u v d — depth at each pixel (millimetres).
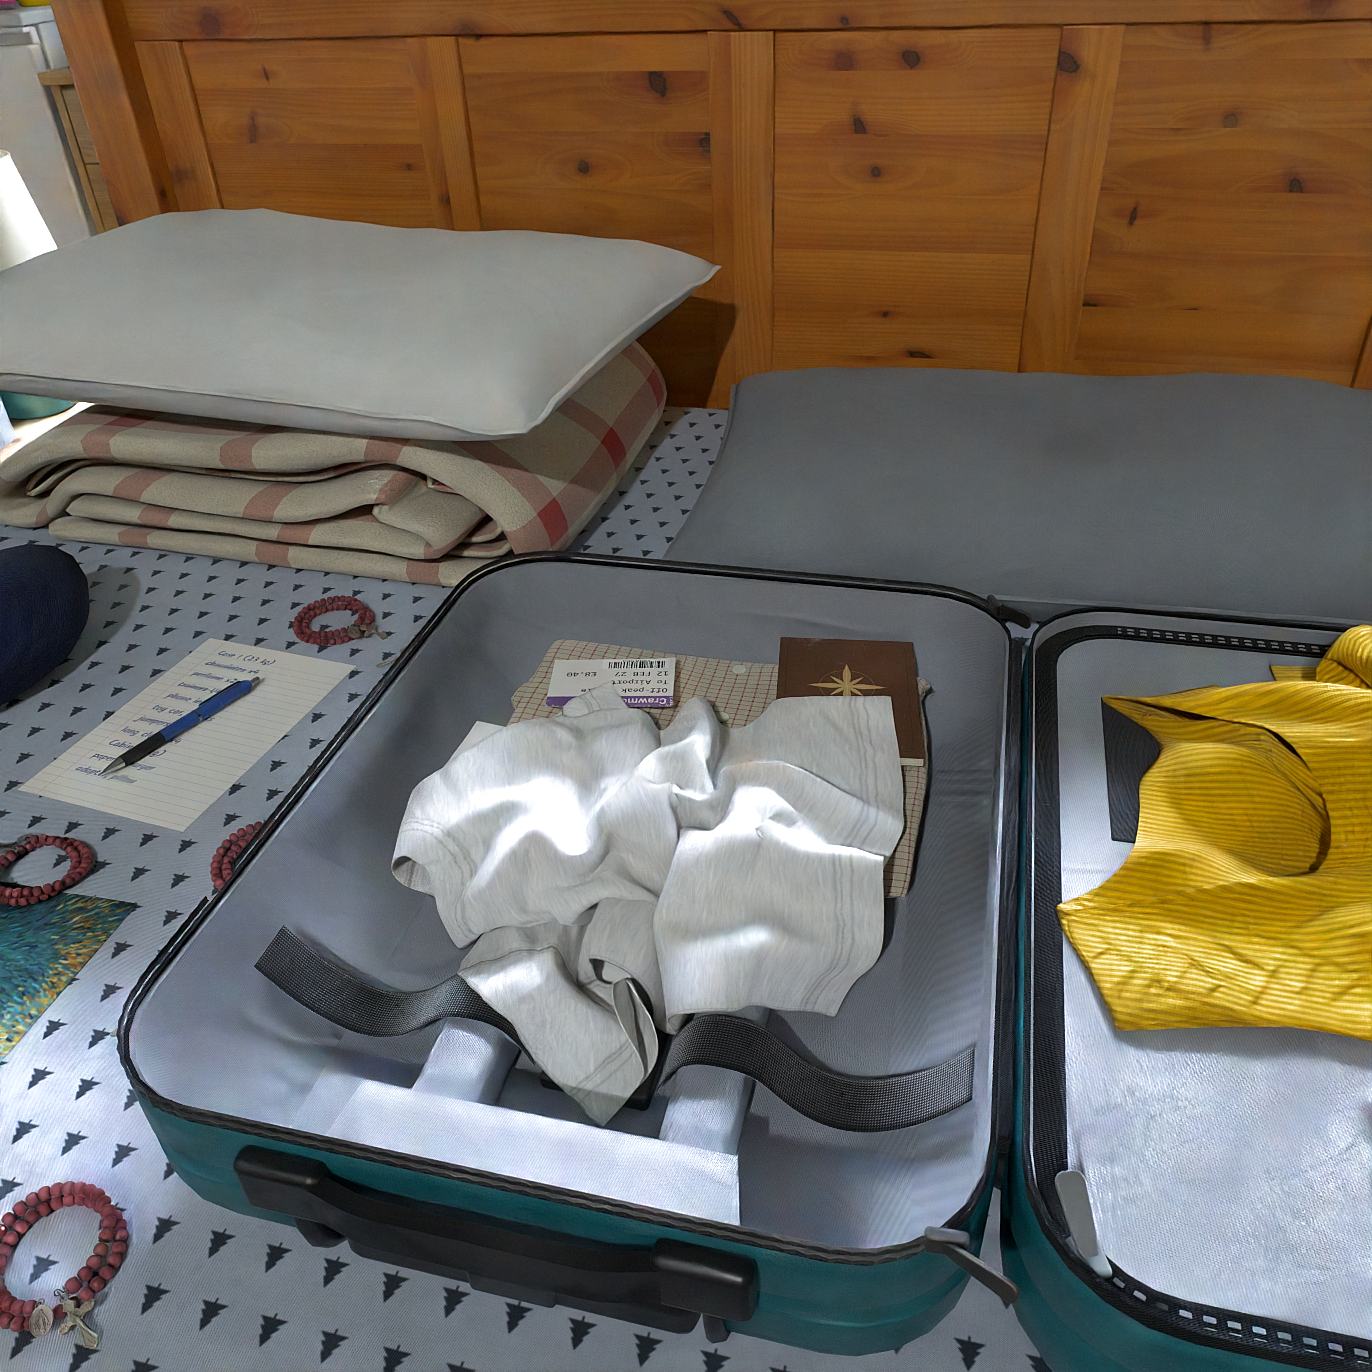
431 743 779
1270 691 602
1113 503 905
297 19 1288
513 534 980
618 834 623
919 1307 438
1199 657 733
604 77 1252
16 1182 571
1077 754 658
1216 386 1096
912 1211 515
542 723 723
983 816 698
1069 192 1196
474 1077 557
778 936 578
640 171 1299
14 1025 650
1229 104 1126
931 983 621
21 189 1478
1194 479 911
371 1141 500
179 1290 523
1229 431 991
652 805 623
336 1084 597
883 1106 560
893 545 913
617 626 867
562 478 1046
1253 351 1247
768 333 1359
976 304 1291
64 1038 643
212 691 919
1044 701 699
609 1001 610
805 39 1184
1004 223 1236
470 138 1322
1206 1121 464
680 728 722
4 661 874
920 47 1163
